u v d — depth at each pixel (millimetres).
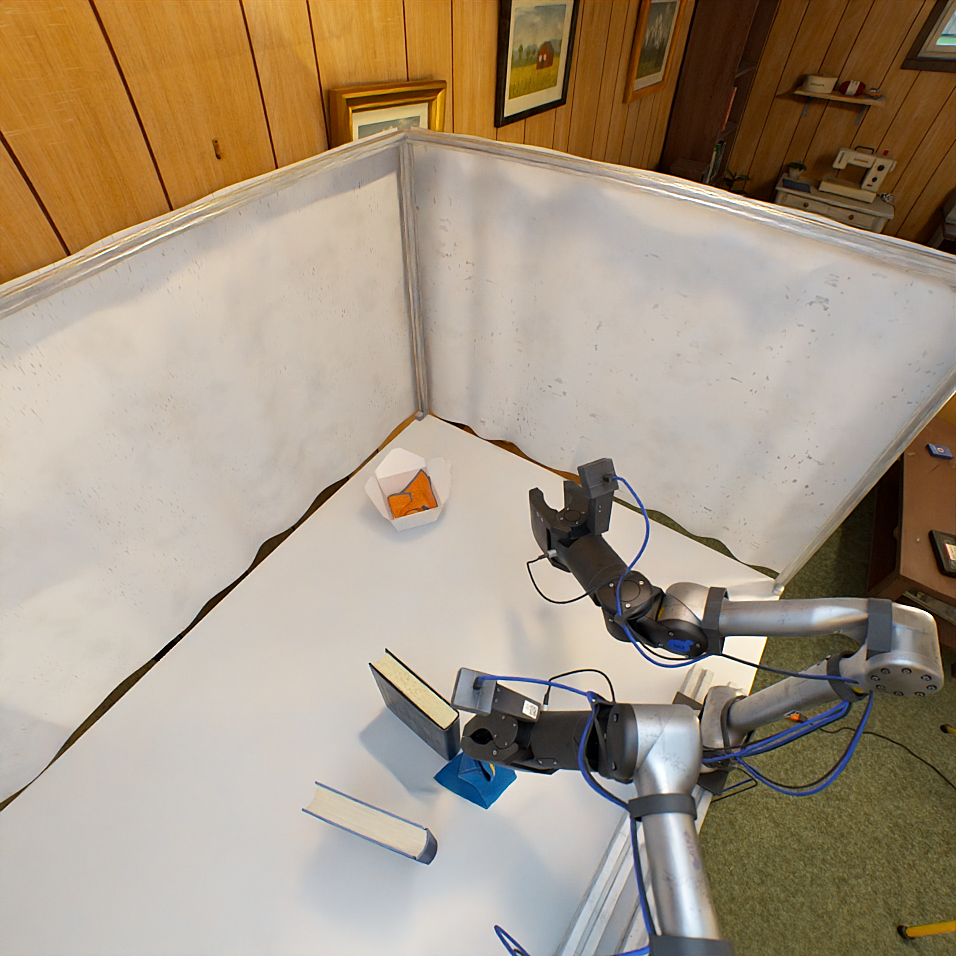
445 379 1309
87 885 705
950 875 1368
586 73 1691
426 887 719
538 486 1261
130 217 703
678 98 2633
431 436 1374
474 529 1177
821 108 3253
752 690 1765
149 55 626
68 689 815
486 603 1054
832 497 898
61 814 766
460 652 984
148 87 642
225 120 756
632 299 899
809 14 2991
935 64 2836
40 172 584
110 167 649
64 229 635
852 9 2882
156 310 693
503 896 712
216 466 928
